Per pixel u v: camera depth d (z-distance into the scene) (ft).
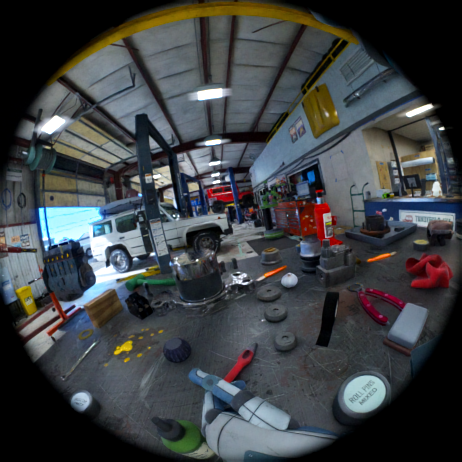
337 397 0.319
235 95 14.441
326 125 9.228
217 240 13.850
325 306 0.855
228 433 0.175
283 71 10.267
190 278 1.380
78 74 4.202
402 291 0.807
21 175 5.547
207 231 13.710
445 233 0.843
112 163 19.036
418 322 0.401
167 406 0.475
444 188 3.628
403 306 0.634
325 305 0.859
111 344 0.957
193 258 1.470
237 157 38.786
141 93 9.912
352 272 1.300
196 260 1.389
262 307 1.342
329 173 11.549
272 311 1.176
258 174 32.562
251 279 1.693
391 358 0.397
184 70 9.057
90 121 9.778
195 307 1.346
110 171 21.887
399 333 0.440
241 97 14.864
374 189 7.367
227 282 1.738
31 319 3.513
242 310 1.362
